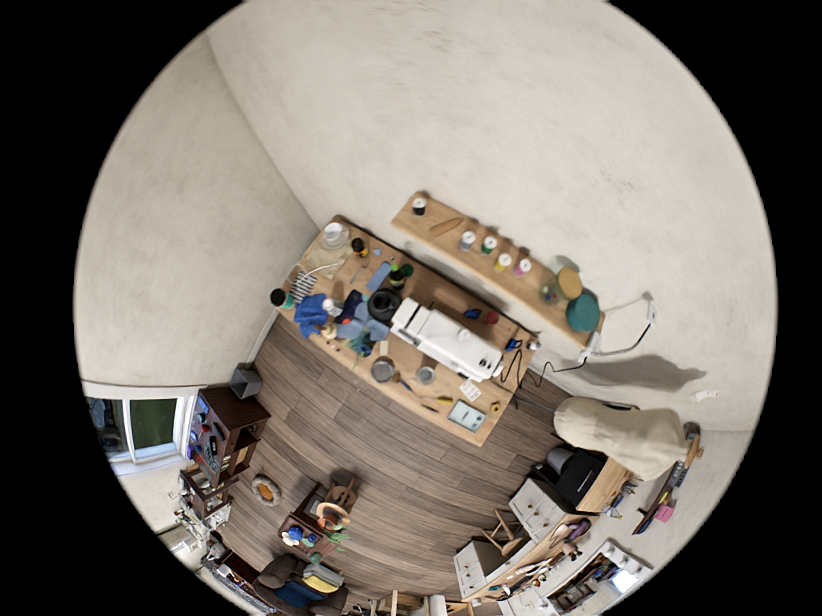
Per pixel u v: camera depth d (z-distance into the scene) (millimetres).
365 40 178
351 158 585
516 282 537
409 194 628
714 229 99
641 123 111
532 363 1545
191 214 562
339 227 1040
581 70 108
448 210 575
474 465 1508
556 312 525
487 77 202
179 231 532
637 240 277
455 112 298
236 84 288
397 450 1522
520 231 503
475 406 926
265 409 1517
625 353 598
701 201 101
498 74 188
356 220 1055
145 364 447
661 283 288
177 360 733
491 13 82
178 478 572
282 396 1560
